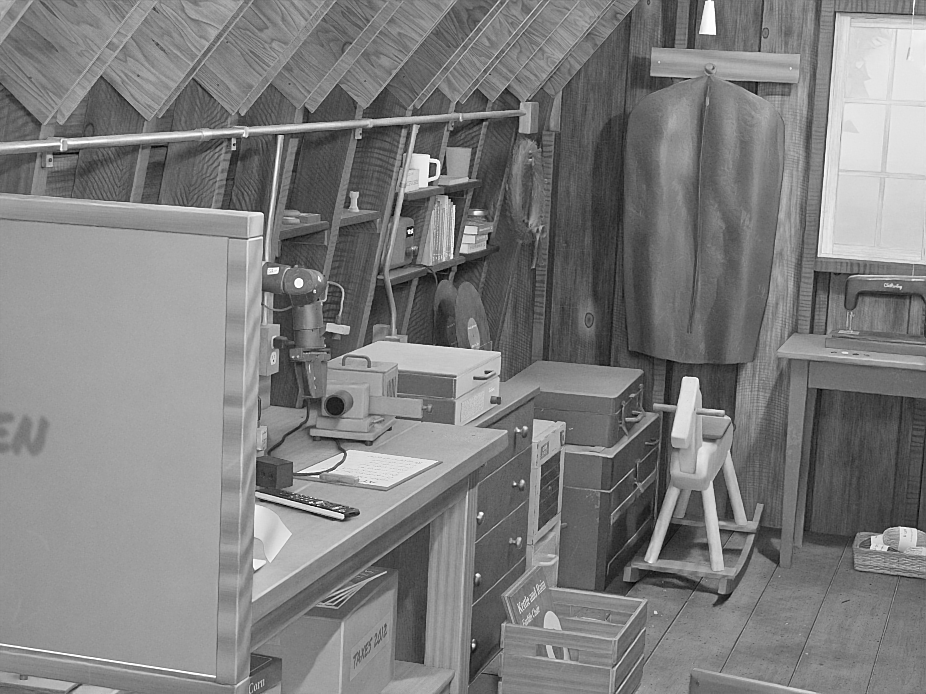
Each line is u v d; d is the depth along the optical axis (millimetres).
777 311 6746
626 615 5025
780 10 6598
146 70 3700
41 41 3309
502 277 6952
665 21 6720
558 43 6345
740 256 6552
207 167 4145
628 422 6130
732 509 6392
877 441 6706
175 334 2261
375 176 5324
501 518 5058
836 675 5220
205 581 2295
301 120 4537
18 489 2353
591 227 6901
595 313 6941
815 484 6792
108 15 3265
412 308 6208
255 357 2246
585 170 6878
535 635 4720
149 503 2302
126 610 2332
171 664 2324
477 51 5595
